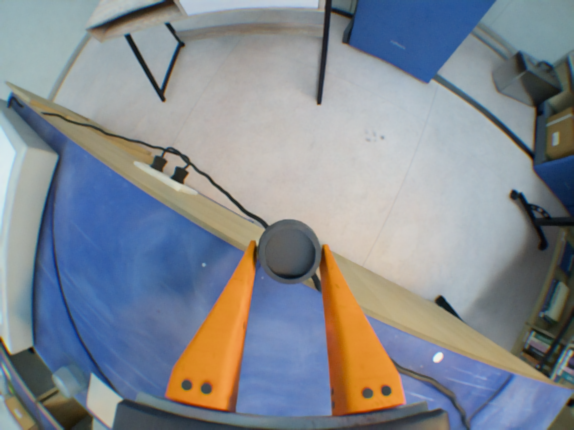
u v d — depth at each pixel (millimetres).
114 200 230
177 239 220
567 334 626
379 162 1074
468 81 1017
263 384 209
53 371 251
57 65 1199
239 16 1171
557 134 721
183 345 218
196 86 1180
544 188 940
